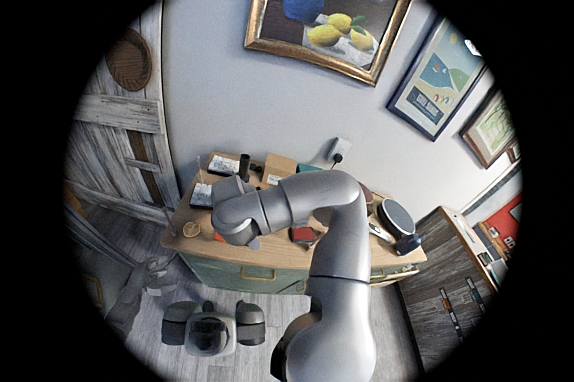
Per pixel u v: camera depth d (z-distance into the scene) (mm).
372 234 570
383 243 552
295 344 79
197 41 335
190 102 478
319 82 466
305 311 962
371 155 689
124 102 365
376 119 559
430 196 947
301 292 916
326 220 196
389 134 606
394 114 538
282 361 73
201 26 304
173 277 818
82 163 530
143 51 274
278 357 78
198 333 220
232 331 283
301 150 666
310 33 341
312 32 339
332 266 123
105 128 431
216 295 857
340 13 294
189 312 324
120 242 781
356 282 112
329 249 137
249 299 916
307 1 273
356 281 113
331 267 123
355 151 673
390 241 574
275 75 446
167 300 700
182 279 837
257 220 164
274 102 514
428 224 1131
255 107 523
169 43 318
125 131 475
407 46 347
